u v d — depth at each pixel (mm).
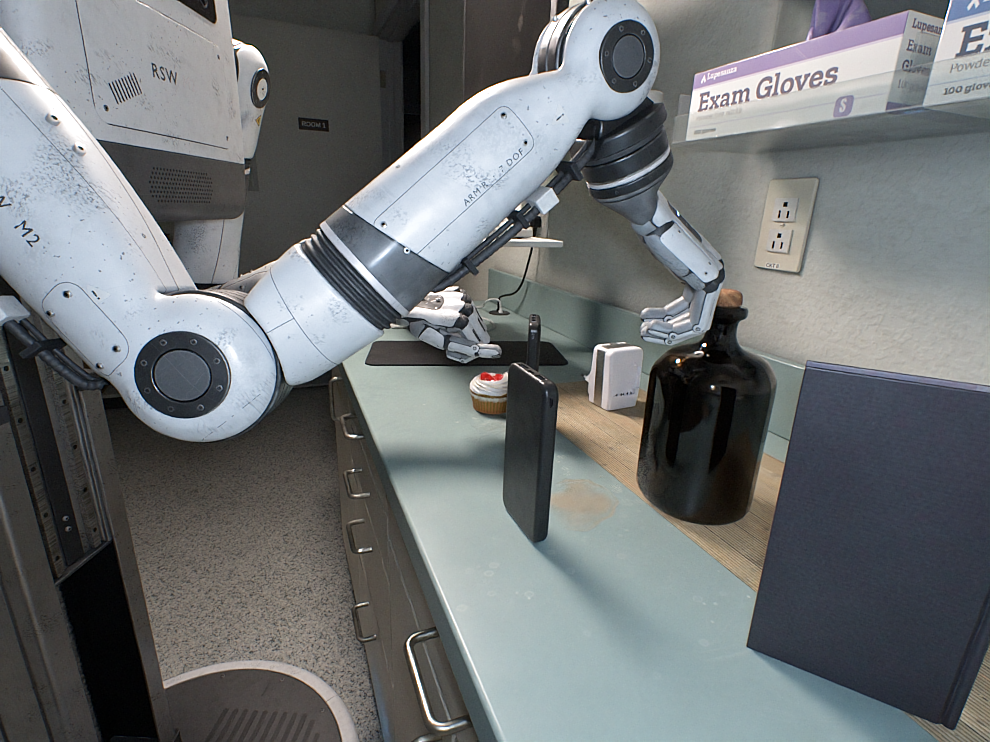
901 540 282
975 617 273
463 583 398
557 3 710
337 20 2882
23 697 623
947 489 265
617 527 476
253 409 302
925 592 283
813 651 325
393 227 296
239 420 300
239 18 2609
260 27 2652
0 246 265
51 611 607
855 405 277
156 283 294
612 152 334
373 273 298
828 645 319
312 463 2350
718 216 776
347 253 295
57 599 614
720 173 766
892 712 306
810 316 653
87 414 646
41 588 592
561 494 527
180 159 499
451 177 298
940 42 393
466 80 1048
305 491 2121
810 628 322
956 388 253
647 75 309
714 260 388
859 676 313
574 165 329
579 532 466
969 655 281
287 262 297
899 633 295
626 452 624
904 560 284
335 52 2807
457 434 659
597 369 755
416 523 471
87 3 385
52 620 609
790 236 661
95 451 661
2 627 590
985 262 486
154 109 458
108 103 409
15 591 574
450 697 472
